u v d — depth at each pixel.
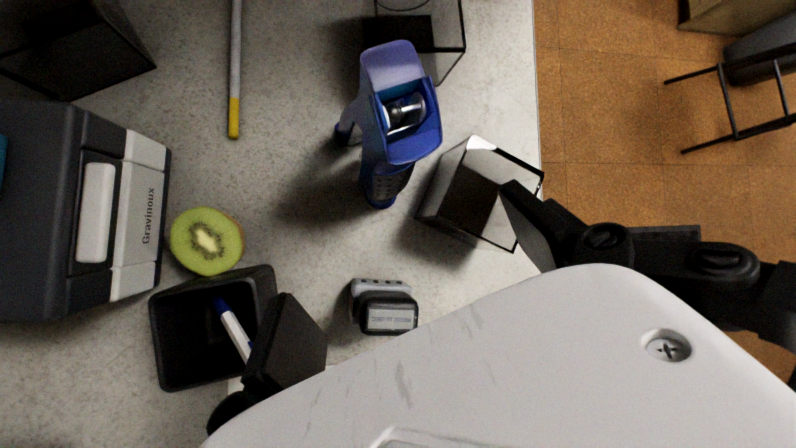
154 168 0.283
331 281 0.336
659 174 1.556
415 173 0.360
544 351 0.053
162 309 0.239
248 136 0.327
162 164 0.294
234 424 0.070
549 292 0.062
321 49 0.347
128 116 0.307
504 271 0.375
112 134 0.229
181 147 0.315
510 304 0.063
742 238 1.635
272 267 0.321
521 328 0.058
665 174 1.563
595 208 1.474
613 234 0.088
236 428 0.069
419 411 0.054
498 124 0.384
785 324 0.065
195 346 0.281
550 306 0.059
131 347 0.297
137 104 0.309
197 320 0.293
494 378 0.053
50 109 0.191
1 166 0.182
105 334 0.294
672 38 1.618
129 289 0.255
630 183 1.520
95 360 0.291
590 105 1.500
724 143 1.647
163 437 0.298
